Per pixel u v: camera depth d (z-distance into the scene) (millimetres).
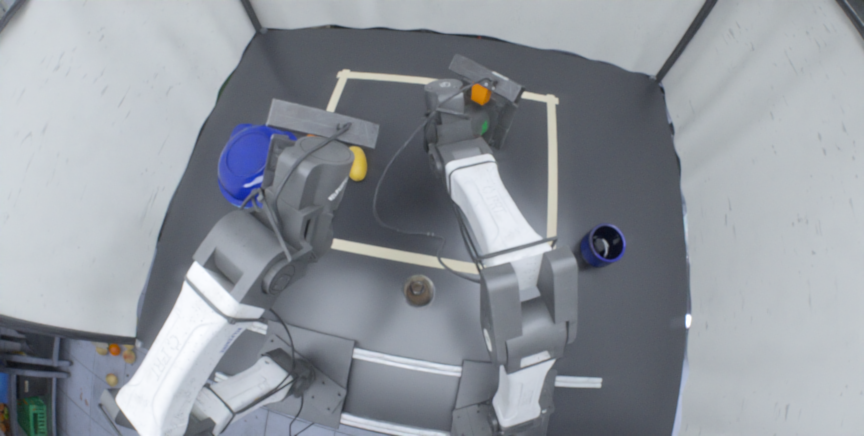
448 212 777
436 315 700
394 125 862
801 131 352
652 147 827
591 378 619
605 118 860
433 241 755
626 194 780
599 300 695
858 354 163
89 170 518
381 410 633
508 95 493
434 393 644
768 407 326
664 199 772
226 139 873
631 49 851
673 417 580
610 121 857
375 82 916
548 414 585
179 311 244
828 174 287
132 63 570
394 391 647
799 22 293
